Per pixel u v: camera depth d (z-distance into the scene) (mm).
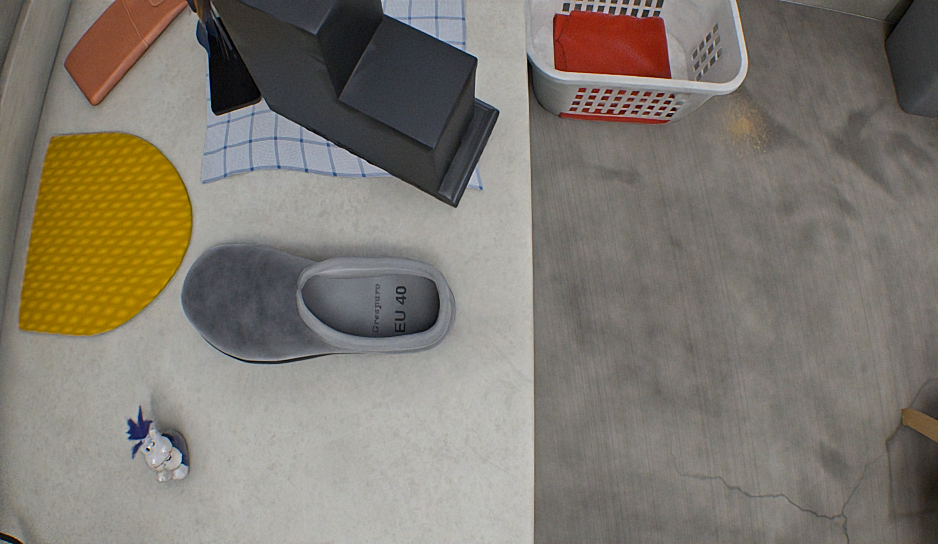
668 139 1646
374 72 539
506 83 670
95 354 590
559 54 1697
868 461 1422
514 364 595
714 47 1543
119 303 596
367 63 541
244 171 641
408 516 558
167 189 627
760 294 1539
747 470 1425
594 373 1488
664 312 1526
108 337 595
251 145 649
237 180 640
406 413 582
